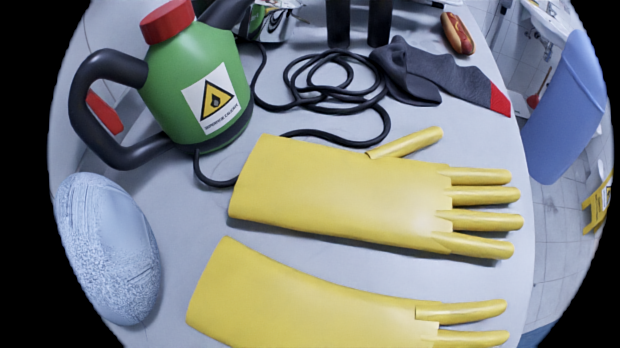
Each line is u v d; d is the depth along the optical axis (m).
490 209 0.209
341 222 0.193
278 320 0.147
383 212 0.195
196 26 0.187
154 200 0.225
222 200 0.226
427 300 0.160
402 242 0.183
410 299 0.160
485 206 0.211
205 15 0.203
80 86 0.108
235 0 0.211
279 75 0.333
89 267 0.078
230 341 0.137
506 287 0.161
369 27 0.344
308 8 0.473
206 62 0.186
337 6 0.303
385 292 0.175
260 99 0.296
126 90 0.271
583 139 0.756
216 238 0.204
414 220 0.190
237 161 0.252
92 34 0.167
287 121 0.282
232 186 0.235
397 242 0.184
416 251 0.193
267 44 0.387
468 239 0.176
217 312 0.147
